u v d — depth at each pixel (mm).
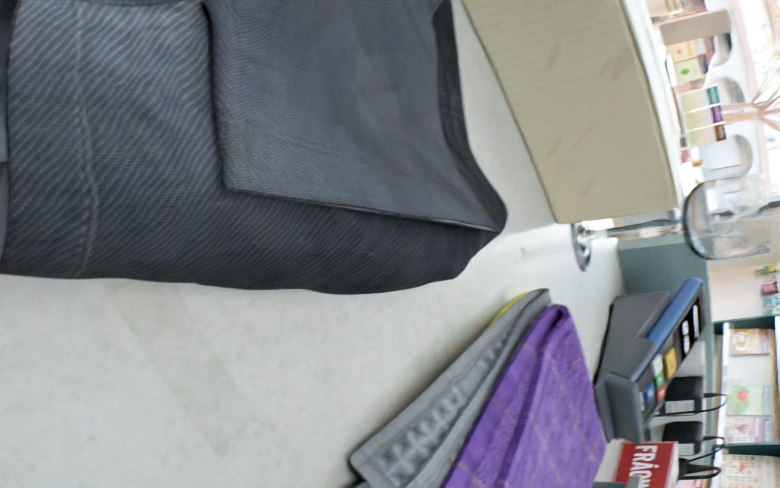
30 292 113
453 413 211
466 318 269
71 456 112
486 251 298
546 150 363
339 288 180
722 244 350
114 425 123
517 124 363
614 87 311
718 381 2378
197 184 127
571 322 260
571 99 330
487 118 326
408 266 194
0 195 107
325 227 162
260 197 144
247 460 153
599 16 287
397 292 226
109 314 129
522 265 337
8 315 108
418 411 204
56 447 109
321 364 185
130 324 133
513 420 221
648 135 318
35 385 109
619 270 568
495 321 262
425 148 234
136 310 135
